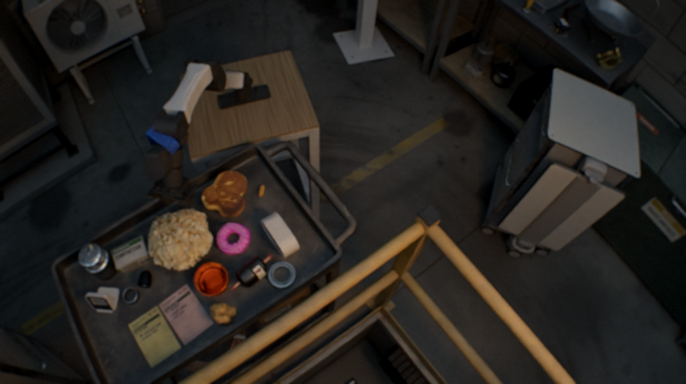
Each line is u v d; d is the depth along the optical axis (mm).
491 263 2064
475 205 2241
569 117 1458
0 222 2042
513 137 2513
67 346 1726
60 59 2168
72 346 1729
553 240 1756
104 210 2126
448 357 1811
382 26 3027
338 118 2521
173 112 936
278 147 1322
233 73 1251
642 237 1870
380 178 2307
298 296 1633
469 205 2240
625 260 2087
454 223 2178
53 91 2393
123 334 1033
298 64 2762
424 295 1402
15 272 1894
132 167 2281
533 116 1810
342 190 2256
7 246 1968
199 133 1383
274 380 1734
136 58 2773
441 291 1980
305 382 2269
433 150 2425
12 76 1596
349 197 2236
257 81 1521
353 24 3023
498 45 2540
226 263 1162
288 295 1087
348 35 2930
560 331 1876
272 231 1136
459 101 2648
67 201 2143
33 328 1749
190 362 1002
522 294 1979
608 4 1675
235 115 1430
